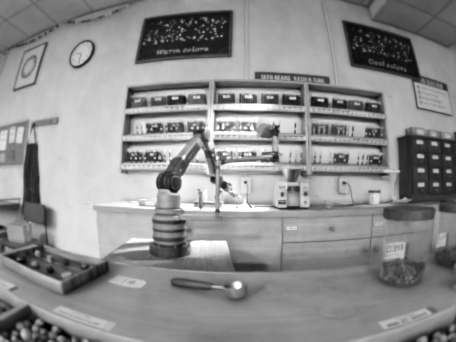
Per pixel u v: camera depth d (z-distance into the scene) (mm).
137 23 2106
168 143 2054
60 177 2066
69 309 232
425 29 1933
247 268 1558
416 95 2065
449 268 339
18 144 2066
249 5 2107
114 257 1008
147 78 2087
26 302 207
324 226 1565
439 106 2062
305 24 2099
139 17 2109
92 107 2083
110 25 2109
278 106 1927
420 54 2094
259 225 1565
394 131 2069
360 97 2062
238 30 2098
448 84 2085
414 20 1848
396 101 2077
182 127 1985
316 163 1963
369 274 402
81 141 2074
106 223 1567
